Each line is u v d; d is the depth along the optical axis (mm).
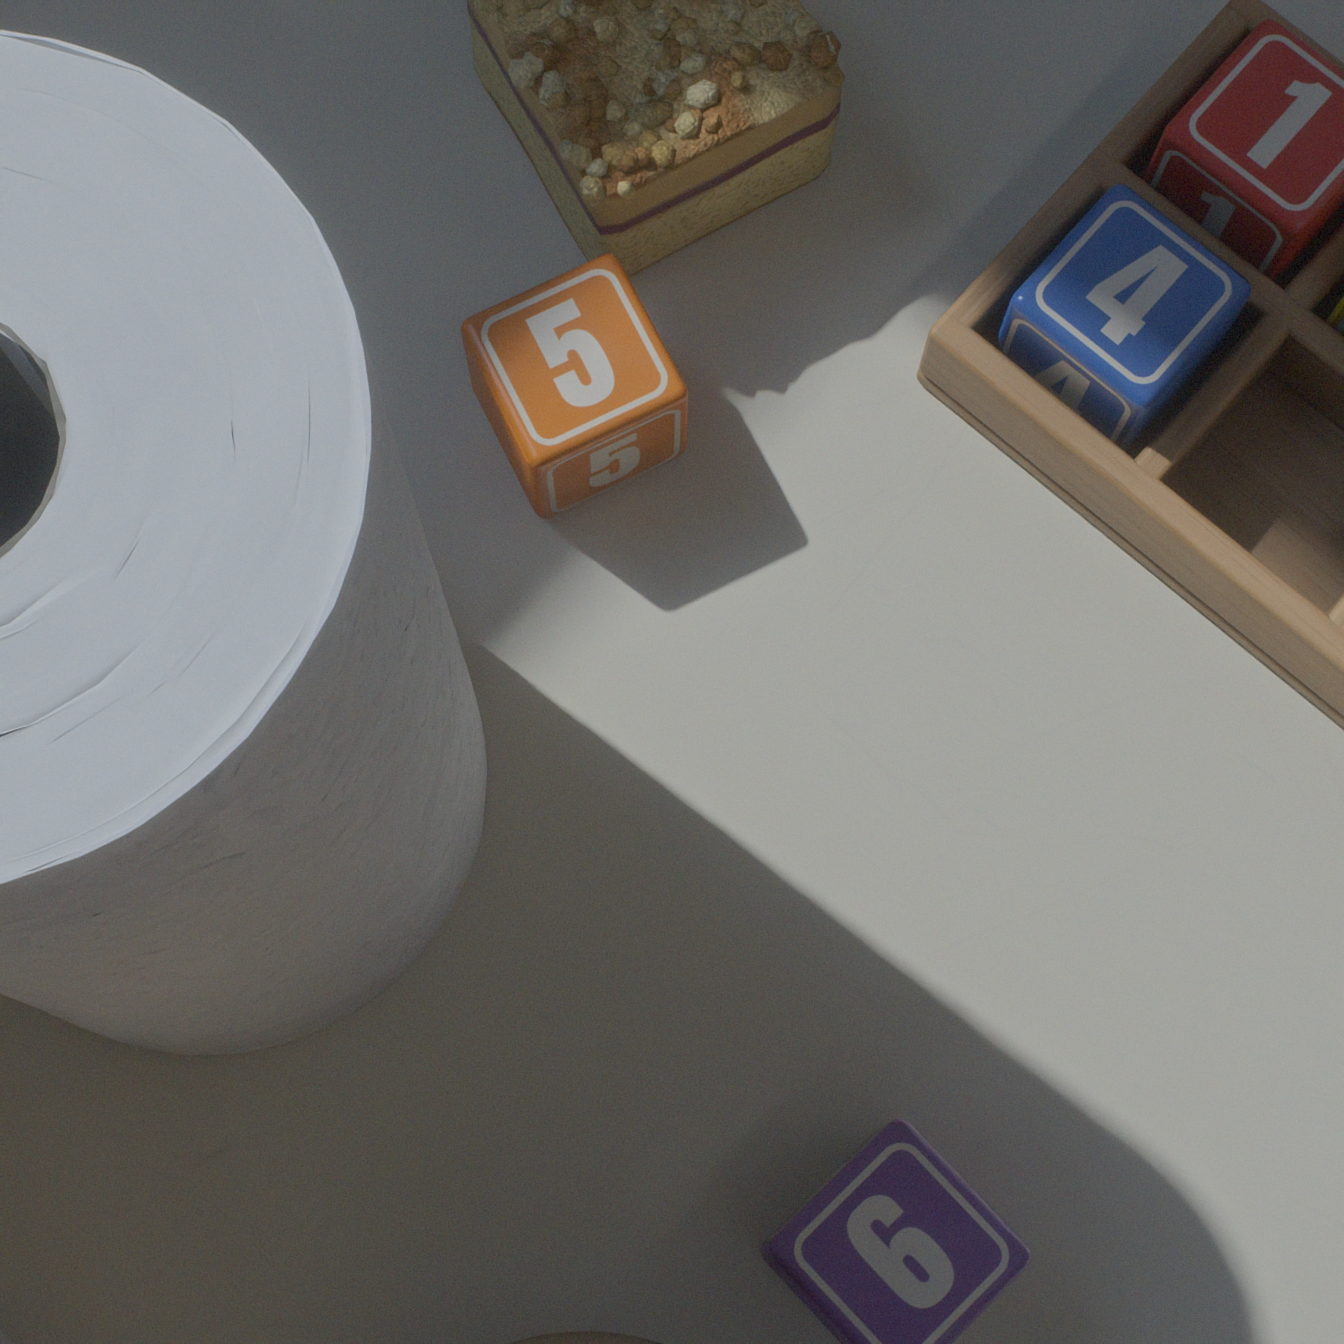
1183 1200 512
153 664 309
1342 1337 505
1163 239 518
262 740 313
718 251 567
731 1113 517
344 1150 516
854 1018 522
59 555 313
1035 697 540
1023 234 536
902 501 552
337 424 317
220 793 315
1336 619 513
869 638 543
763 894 529
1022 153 573
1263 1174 513
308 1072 520
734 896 529
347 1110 518
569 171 532
